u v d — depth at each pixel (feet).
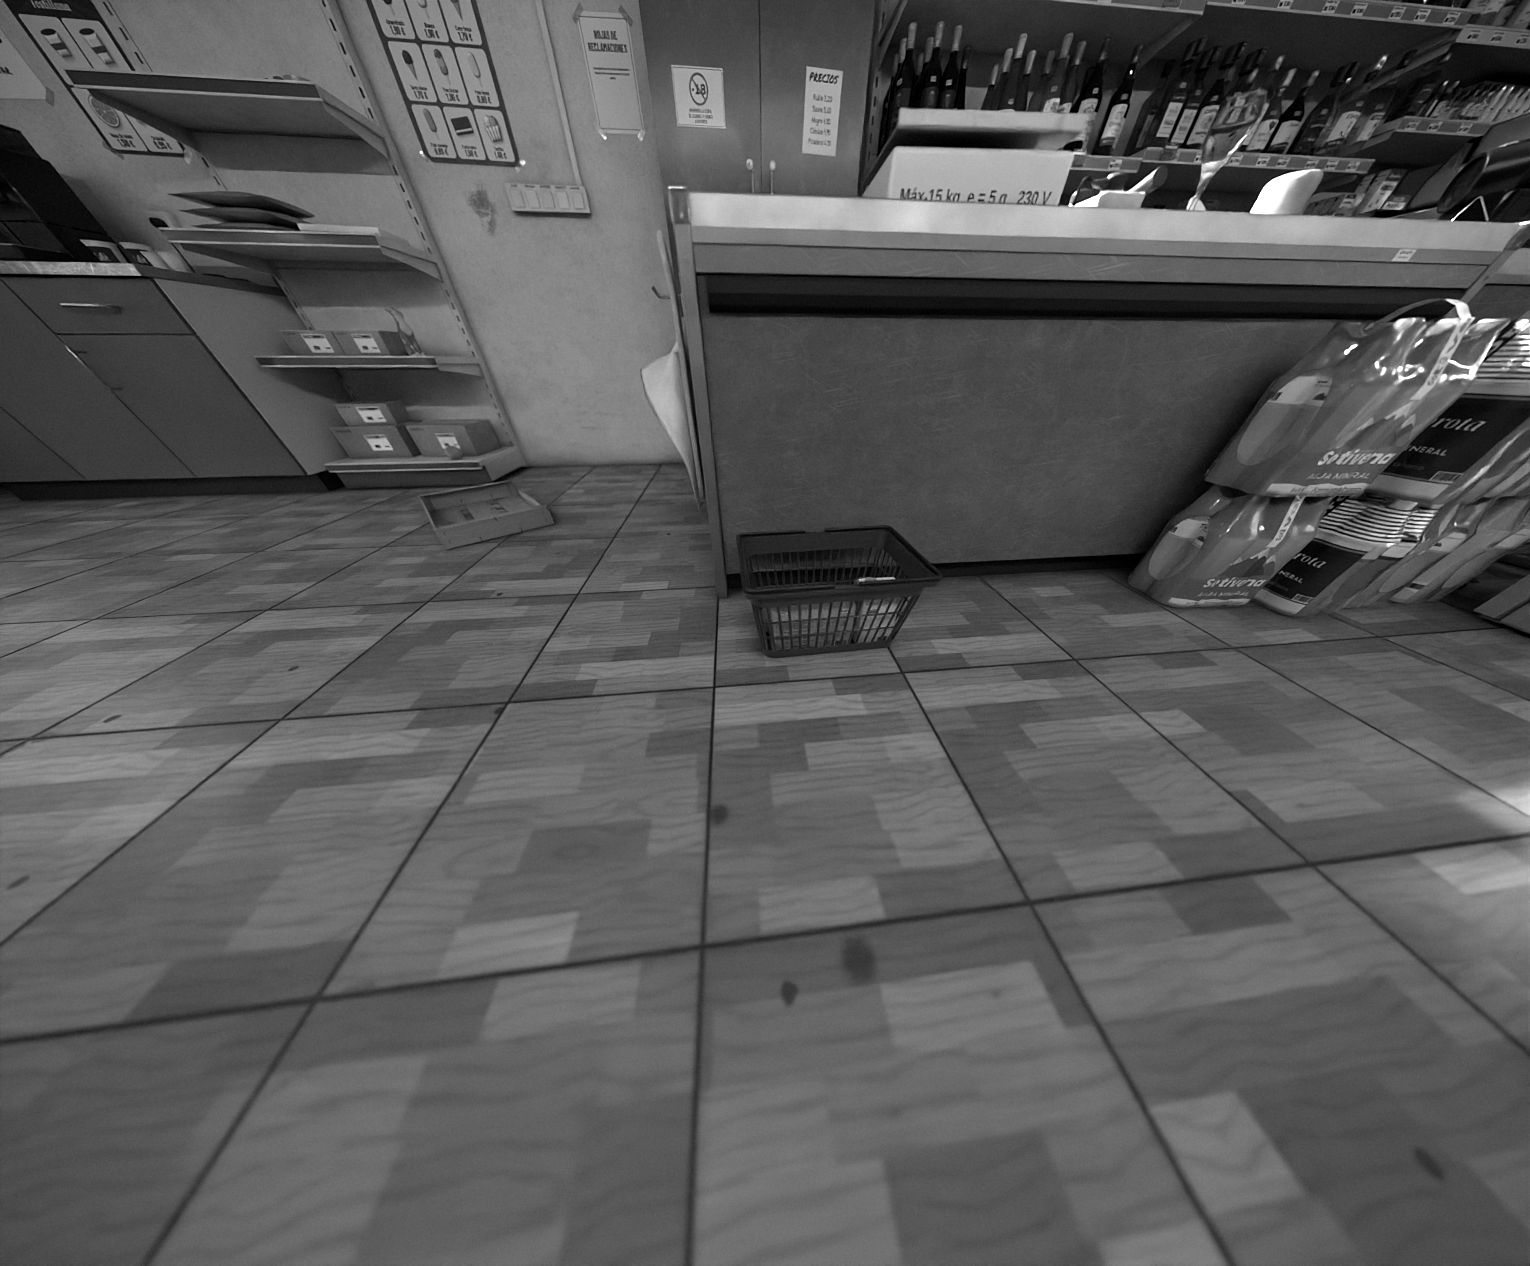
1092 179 2.182
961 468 2.995
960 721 2.337
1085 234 2.152
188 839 1.760
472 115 5.025
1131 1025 1.270
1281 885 1.608
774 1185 1.023
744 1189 1.018
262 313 5.589
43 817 1.844
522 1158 1.058
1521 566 4.060
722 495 2.931
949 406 2.688
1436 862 1.682
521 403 7.162
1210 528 3.058
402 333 5.686
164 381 5.119
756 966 1.392
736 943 1.453
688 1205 1.001
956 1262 0.936
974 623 3.206
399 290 5.878
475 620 3.240
